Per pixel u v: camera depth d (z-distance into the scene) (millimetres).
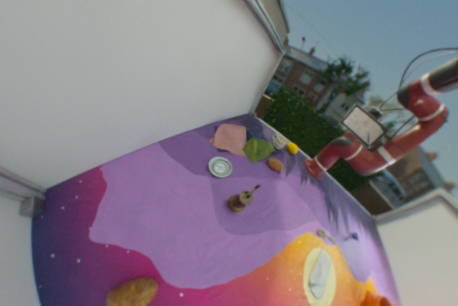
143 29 114
